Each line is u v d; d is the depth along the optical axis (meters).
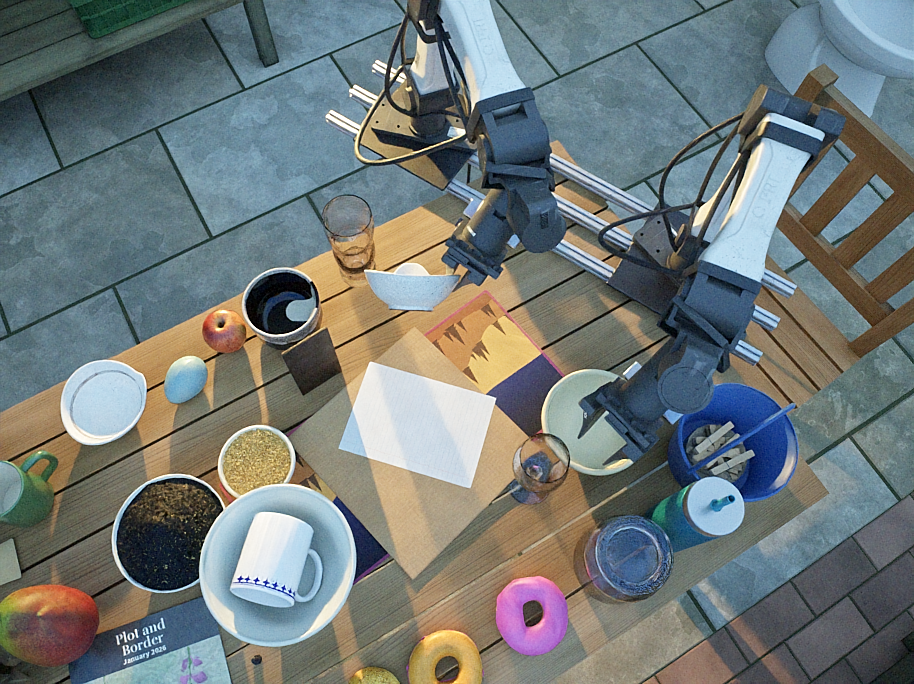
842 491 1.813
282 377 1.147
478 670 0.952
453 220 1.264
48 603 0.902
